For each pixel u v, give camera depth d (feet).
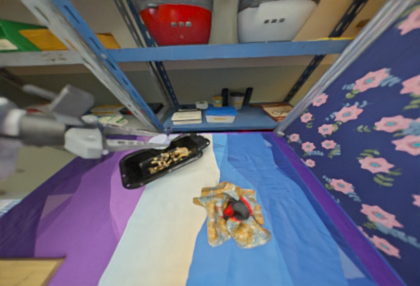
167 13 0.808
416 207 0.571
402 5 0.574
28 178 2.373
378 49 0.681
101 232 0.837
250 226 0.722
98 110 2.294
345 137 0.868
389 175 0.656
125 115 2.317
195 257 0.718
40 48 1.022
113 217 0.912
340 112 0.896
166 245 0.767
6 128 0.336
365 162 0.758
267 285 0.625
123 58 0.930
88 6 1.326
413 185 0.578
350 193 0.849
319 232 0.797
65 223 0.889
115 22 1.450
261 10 0.847
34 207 0.992
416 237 0.574
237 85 2.287
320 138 1.072
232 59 1.852
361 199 0.786
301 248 0.736
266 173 1.189
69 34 0.787
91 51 0.928
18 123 0.366
